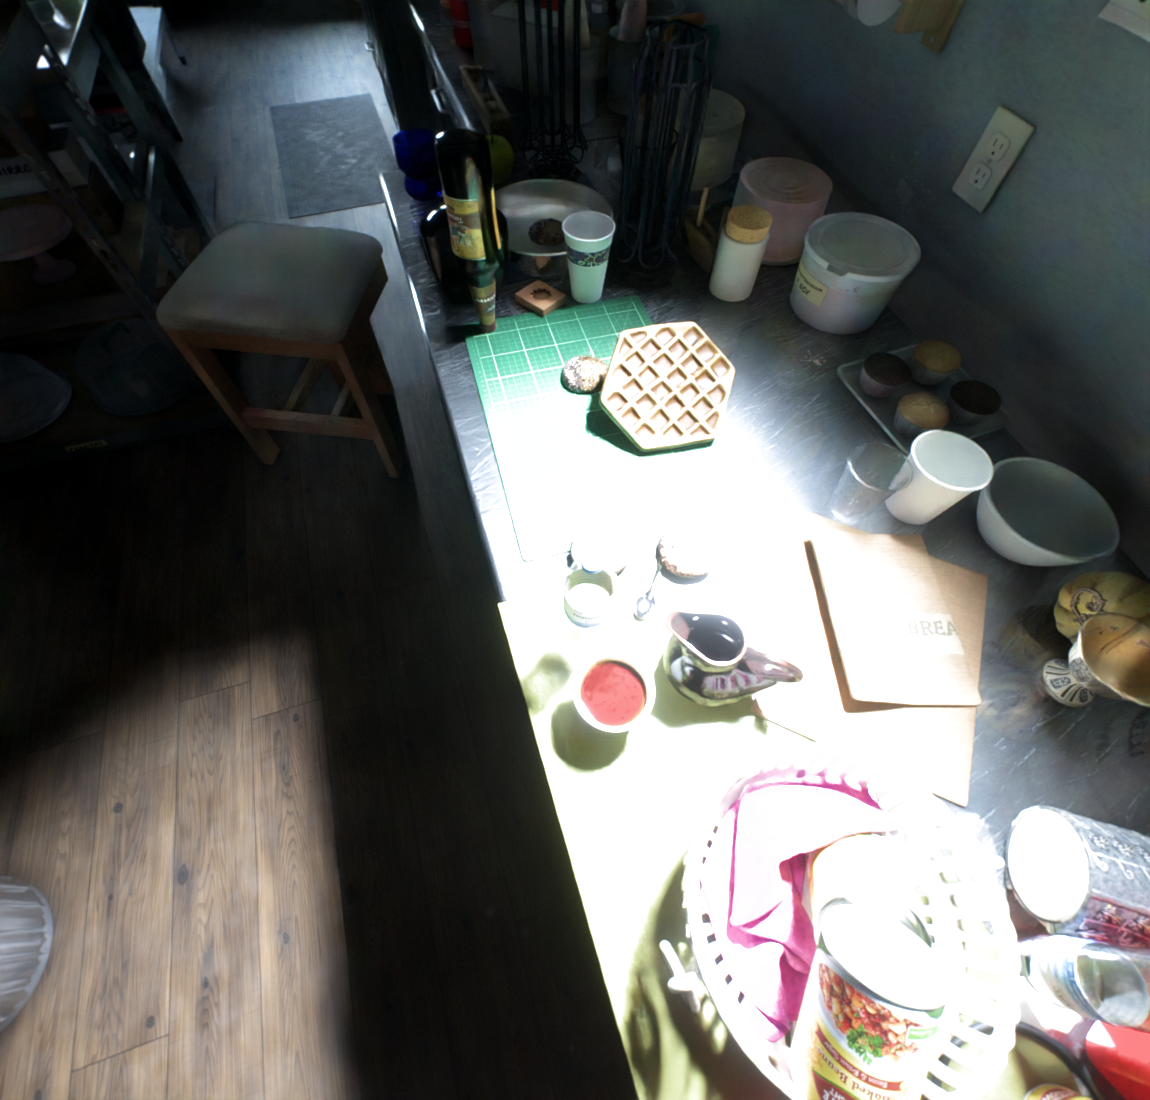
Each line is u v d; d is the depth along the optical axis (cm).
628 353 76.2
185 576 169.0
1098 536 65.8
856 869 41.9
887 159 98.4
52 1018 116.0
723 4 128.3
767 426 80.4
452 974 120.5
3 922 112.3
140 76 283.1
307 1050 113.9
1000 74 77.9
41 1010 116.6
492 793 139.1
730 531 71.1
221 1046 114.1
